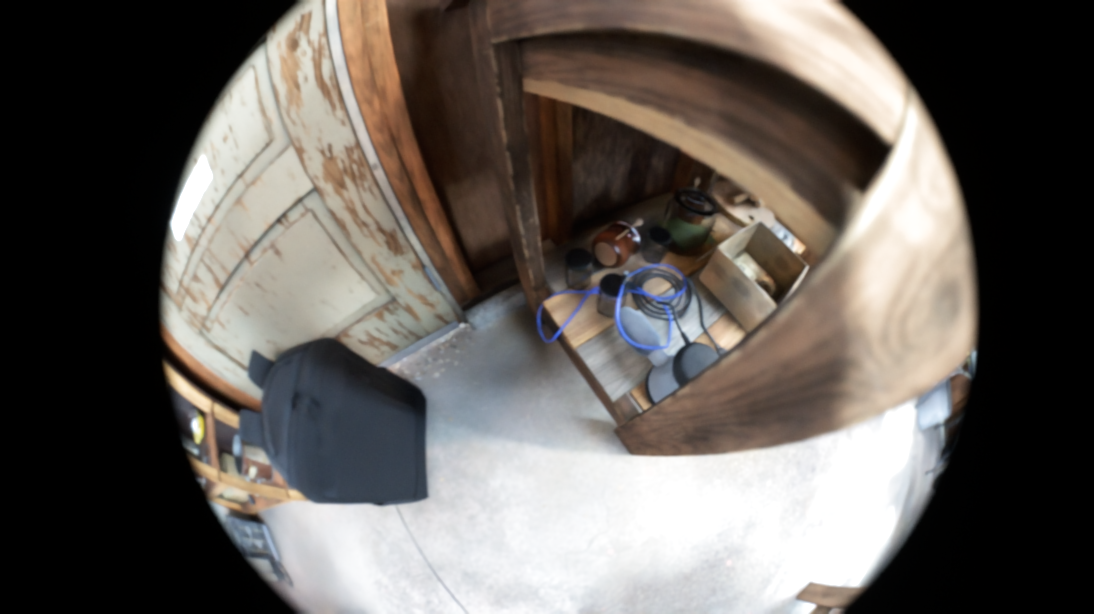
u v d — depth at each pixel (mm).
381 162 316
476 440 605
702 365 361
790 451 526
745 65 68
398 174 354
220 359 179
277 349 361
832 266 67
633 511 502
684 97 115
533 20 116
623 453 589
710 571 362
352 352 379
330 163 249
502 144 322
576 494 534
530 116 487
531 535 470
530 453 592
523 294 788
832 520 316
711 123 113
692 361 367
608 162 727
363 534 387
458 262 601
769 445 137
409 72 264
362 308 514
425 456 559
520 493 534
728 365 156
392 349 665
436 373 704
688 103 116
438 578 360
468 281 669
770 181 102
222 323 176
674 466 560
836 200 70
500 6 122
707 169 690
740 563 353
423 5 153
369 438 367
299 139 173
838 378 75
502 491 534
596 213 888
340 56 119
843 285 64
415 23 181
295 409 217
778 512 422
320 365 283
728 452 193
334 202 302
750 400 146
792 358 103
